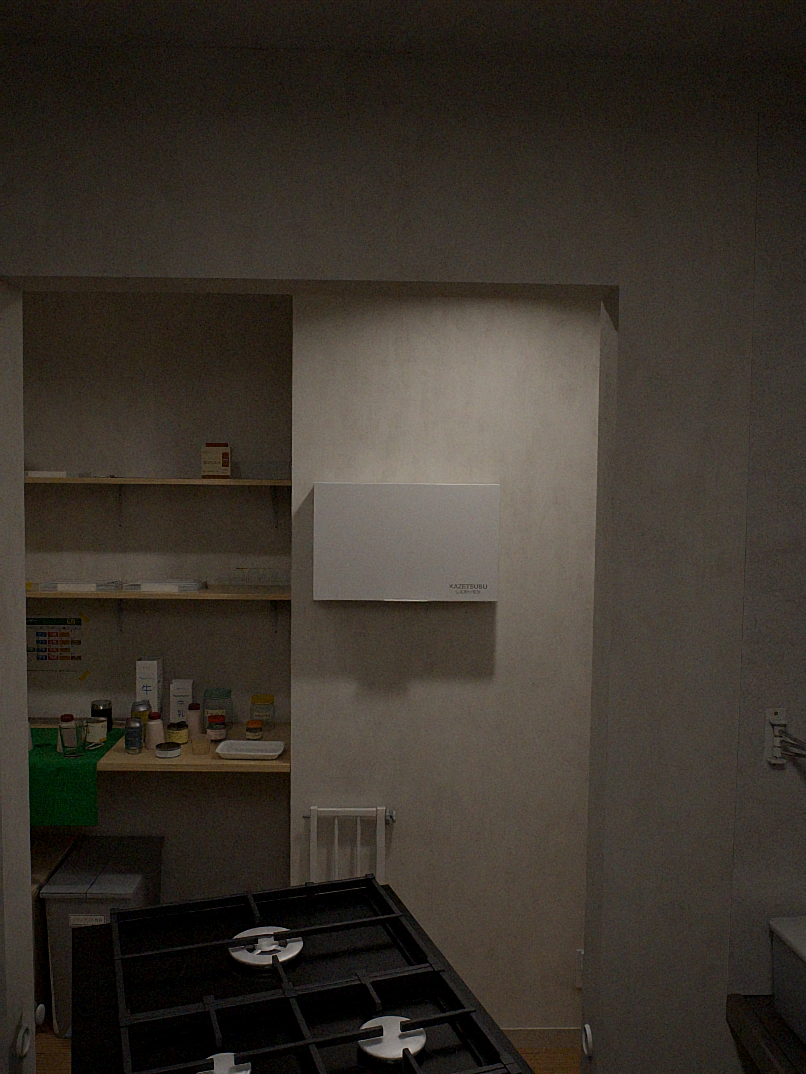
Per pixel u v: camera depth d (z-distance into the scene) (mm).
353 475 2632
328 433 2622
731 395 1473
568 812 2710
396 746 2684
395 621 2661
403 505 2533
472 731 2687
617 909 1522
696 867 1521
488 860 2713
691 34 1355
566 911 2729
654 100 1440
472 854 2711
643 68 1437
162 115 1422
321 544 2534
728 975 1531
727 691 1503
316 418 2619
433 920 2721
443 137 1436
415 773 2691
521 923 2728
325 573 2539
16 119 1417
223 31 1365
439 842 2706
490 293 1536
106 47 1414
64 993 2740
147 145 1425
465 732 2687
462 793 2698
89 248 1432
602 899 1521
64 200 1427
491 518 2541
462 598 2553
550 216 1448
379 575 2543
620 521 1481
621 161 1445
